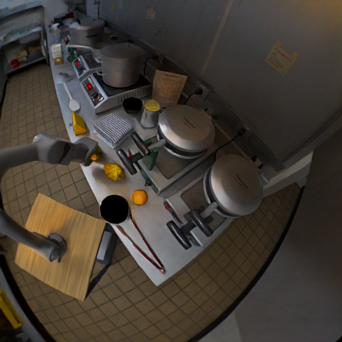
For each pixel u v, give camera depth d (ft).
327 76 1.004
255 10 1.321
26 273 2.308
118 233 1.745
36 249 0.905
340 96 0.942
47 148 0.932
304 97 1.373
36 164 4.599
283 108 1.690
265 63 1.633
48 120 5.842
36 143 0.892
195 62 2.621
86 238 1.528
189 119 1.943
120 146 2.533
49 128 5.624
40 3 5.160
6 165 0.579
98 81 2.932
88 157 1.736
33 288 2.084
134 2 3.020
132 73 2.759
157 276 1.485
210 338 1.769
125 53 2.455
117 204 1.929
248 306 0.414
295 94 1.466
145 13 2.953
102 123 2.489
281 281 0.427
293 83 1.430
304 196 0.955
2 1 3.187
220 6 1.658
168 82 2.713
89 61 3.386
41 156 0.896
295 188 6.333
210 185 1.548
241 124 2.245
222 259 4.008
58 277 1.101
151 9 2.738
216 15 1.801
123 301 2.754
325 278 0.217
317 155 1.251
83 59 3.444
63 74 3.342
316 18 0.767
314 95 1.245
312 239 0.502
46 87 7.058
